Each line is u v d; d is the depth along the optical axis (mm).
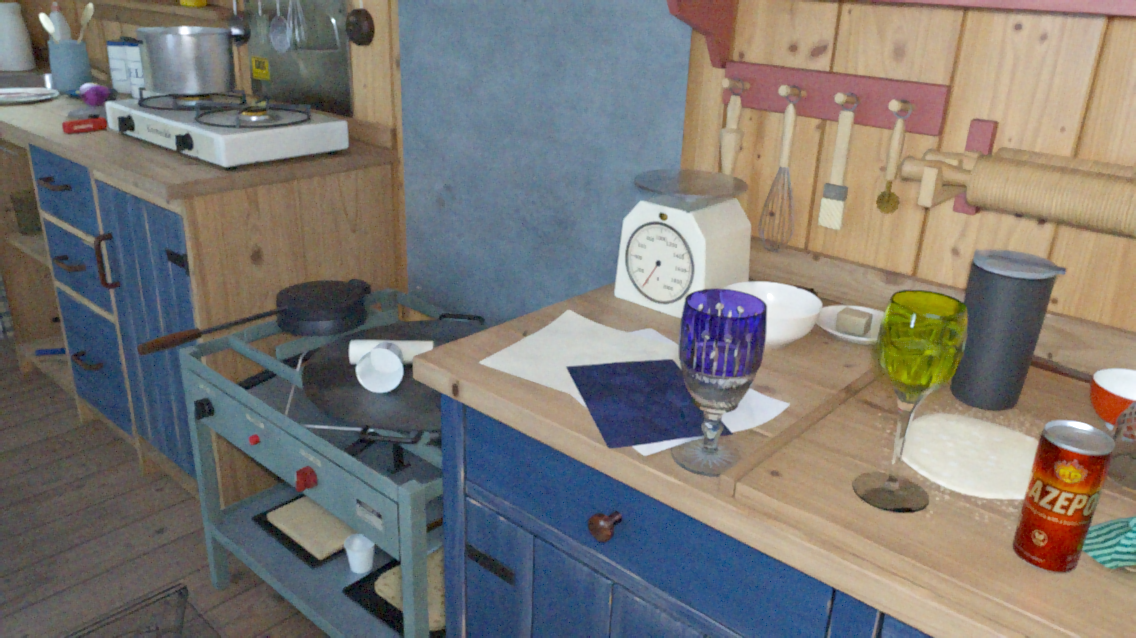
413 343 1621
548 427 1025
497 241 1912
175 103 2034
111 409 2380
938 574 753
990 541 796
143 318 2059
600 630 1109
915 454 929
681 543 975
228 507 1931
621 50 1561
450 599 1323
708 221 1282
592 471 1042
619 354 1196
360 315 1819
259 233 1902
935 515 831
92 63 3119
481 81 1817
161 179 1762
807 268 1427
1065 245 1196
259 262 1921
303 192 1955
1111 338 1157
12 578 1959
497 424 1141
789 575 886
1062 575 754
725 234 1296
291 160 1959
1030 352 1001
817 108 1356
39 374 2881
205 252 1821
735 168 1504
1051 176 1029
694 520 953
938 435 968
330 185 2002
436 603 1677
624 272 1374
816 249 1444
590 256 1740
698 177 1352
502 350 1197
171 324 1959
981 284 989
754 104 1426
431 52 1896
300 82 2303
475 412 1166
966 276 1291
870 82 1291
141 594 1925
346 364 1631
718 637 978
